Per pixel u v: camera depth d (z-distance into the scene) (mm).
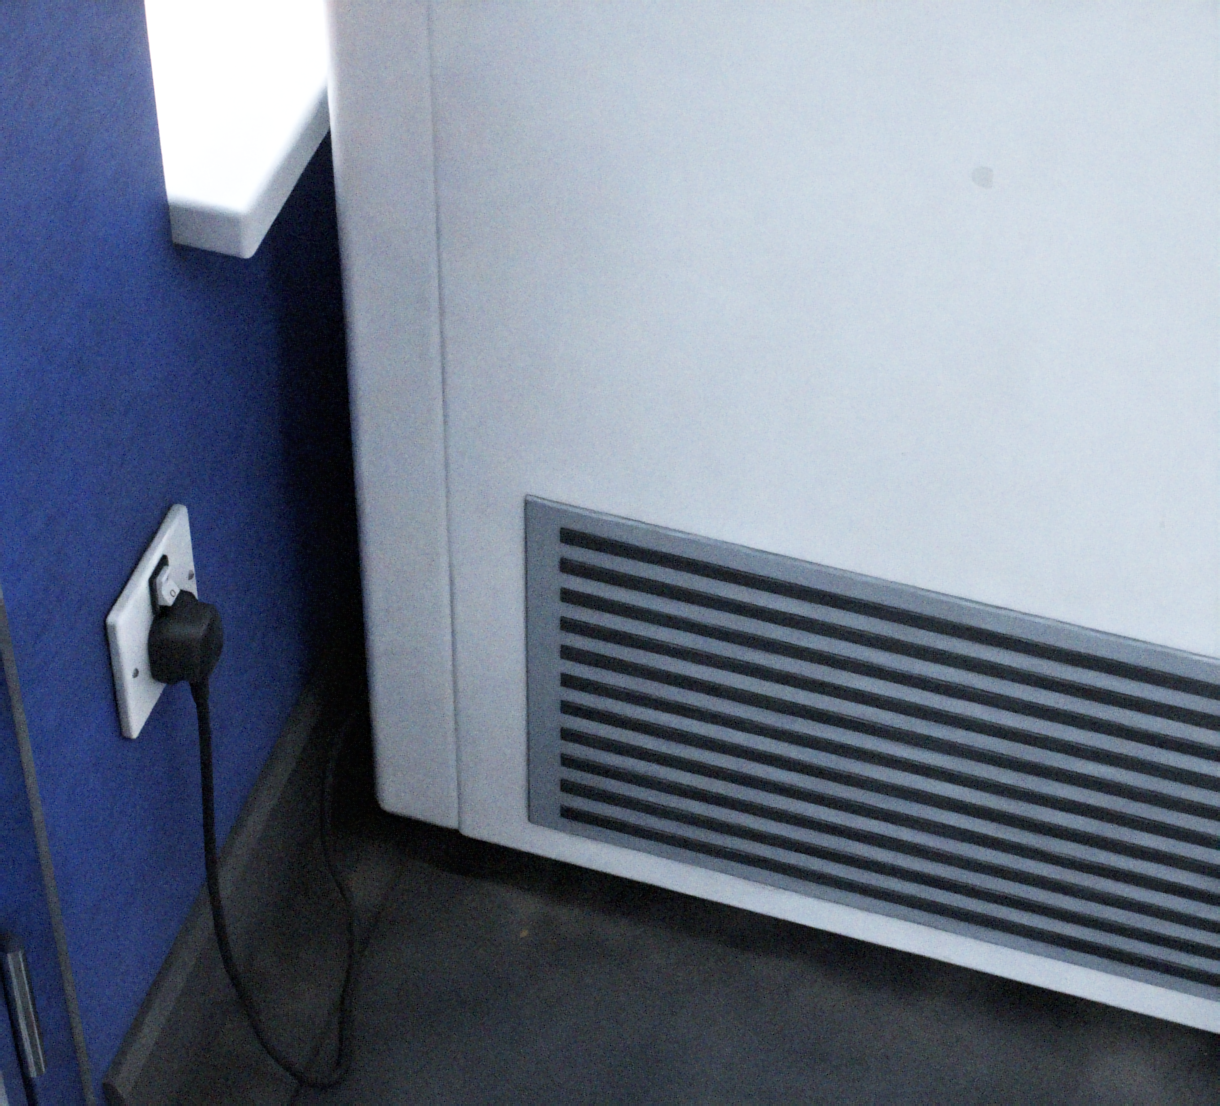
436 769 1809
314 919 1890
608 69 1420
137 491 1540
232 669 1744
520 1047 1827
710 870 1794
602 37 1409
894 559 1577
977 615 1581
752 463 1562
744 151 1428
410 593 1711
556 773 1773
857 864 1743
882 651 1621
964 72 1360
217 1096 1802
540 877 1913
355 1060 1820
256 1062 1818
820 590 1604
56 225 1372
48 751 1503
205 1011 1797
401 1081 1810
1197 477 1477
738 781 1726
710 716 1696
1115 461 1486
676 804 1758
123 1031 1703
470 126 1469
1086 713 1605
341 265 1563
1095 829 1664
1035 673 1596
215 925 1729
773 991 1856
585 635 1682
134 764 1624
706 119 1422
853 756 1682
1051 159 1378
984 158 1389
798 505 1572
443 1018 1841
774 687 1666
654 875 1814
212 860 1701
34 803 1511
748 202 1448
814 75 1387
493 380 1579
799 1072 1817
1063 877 1698
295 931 1883
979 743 1646
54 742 1508
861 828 1723
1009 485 1518
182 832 1724
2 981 1544
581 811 1787
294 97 1546
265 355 1679
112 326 1461
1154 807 1638
